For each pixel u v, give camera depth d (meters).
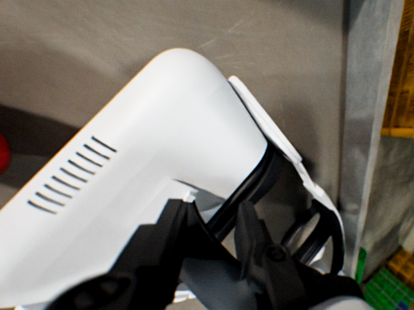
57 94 0.103
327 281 0.066
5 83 0.092
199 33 0.129
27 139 0.103
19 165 0.106
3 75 0.091
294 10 0.162
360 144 0.258
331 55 0.207
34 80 0.097
